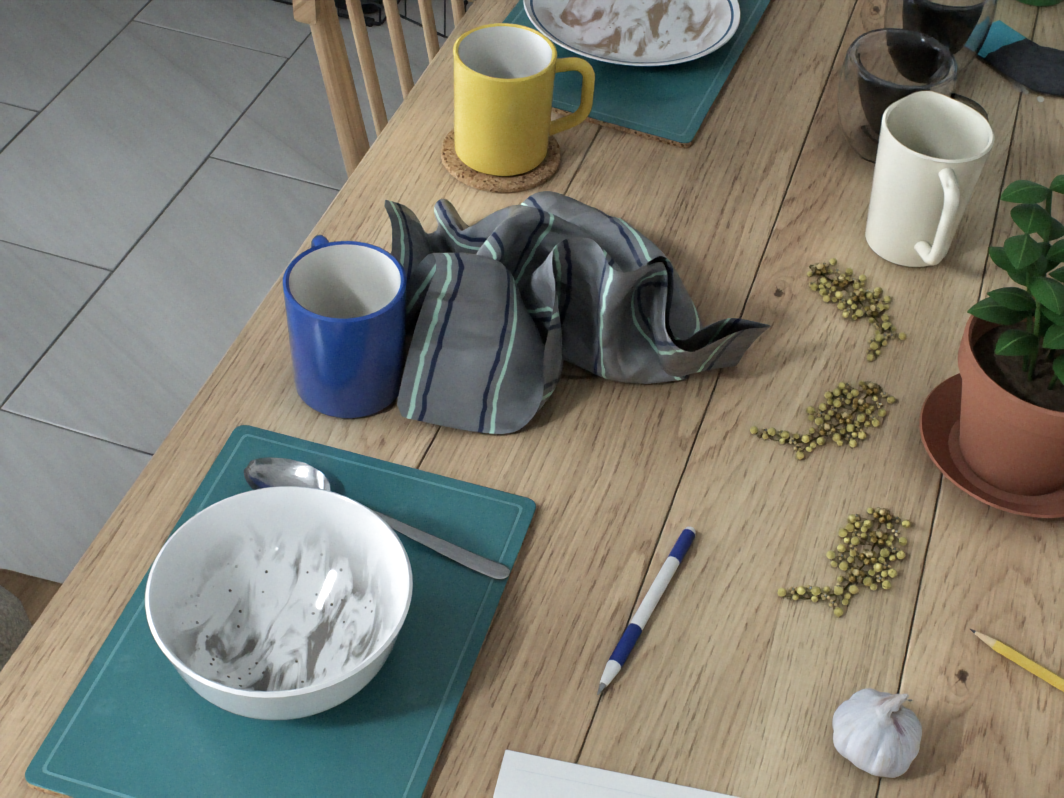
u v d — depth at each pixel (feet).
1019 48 4.765
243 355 3.671
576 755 2.973
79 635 3.092
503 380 3.546
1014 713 3.101
